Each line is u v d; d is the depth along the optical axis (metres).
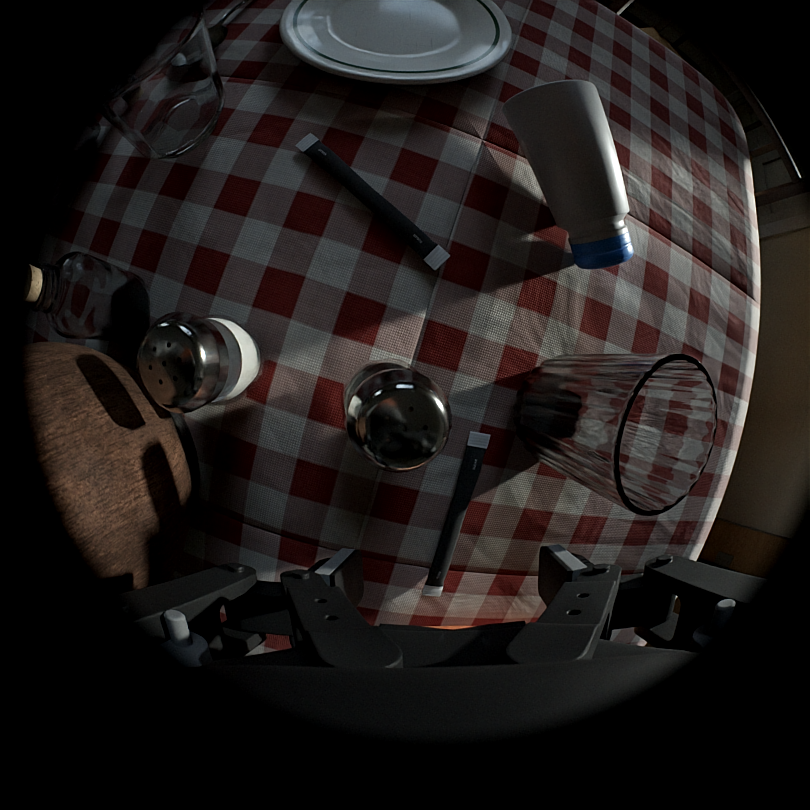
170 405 0.100
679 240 0.246
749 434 0.958
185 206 0.175
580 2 0.232
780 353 0.898
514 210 0.217
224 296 0.181
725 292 0.252
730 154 0.267
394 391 0.115
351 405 0.119
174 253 0.173
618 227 0.189
